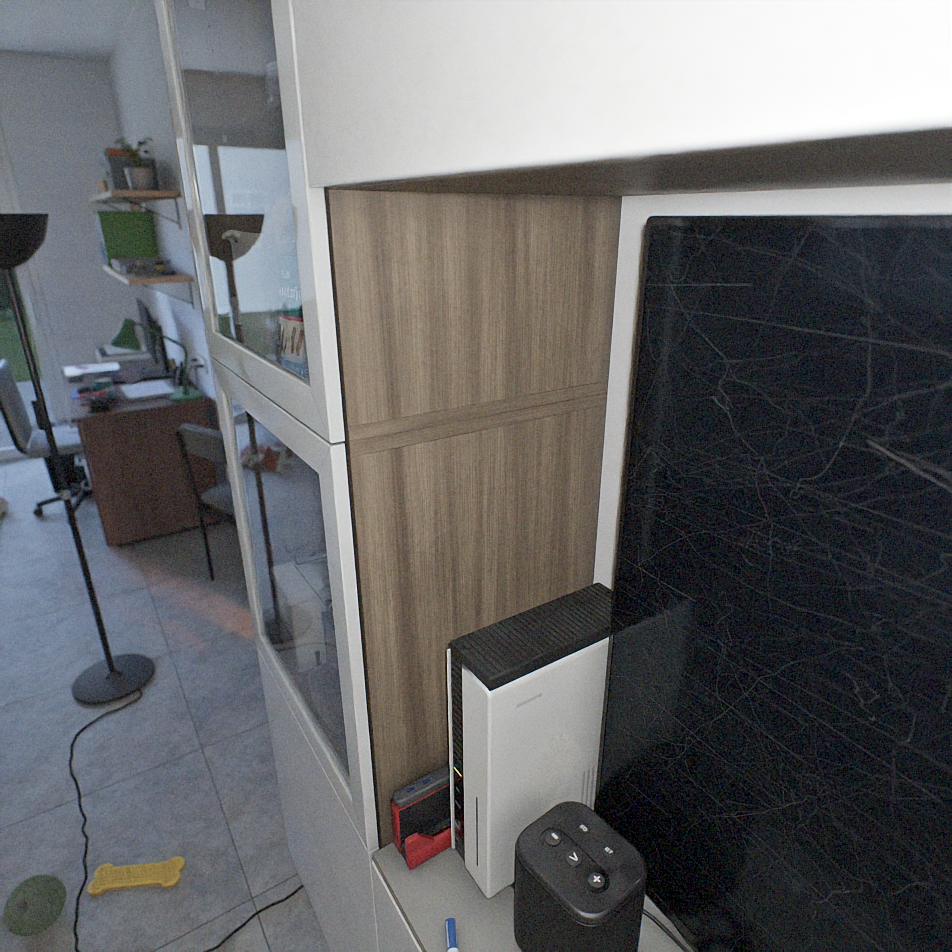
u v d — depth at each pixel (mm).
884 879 554
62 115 4163
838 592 534
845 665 543
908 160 322
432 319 729
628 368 881
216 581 3105
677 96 260
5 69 3948
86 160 4303
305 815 1334
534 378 838
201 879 1702
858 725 544
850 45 204
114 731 2195
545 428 876
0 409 3380
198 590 3030
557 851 769
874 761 539
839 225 473
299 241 660
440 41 387
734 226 545
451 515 832
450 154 402
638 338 659
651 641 738
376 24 445
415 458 774
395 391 731
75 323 4552
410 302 707
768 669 610
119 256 3840
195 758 2084
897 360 460
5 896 1660
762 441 565
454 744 846
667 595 702
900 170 388
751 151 277
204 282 1085
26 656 2573
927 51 188
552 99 319
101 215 3729
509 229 748
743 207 692
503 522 887
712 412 603
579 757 869
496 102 355
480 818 820
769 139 237
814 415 520
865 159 316
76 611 2868
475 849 856
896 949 558
